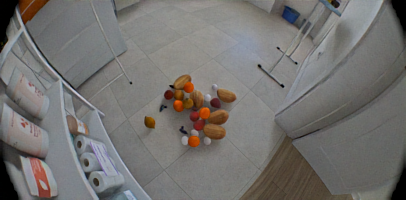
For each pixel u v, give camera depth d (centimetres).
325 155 59.9
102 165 43.2
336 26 66.6
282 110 86.4
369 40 15.6
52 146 22.6
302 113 68.8
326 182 65.0
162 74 104.2
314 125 63.4
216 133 78.7
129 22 141.4
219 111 83.5
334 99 45.2
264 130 90.4
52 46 42.8
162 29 134.4
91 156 39.6
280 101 104.1
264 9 202.7
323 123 57.6
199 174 72.8
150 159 73.5
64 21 41.1
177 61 112.2
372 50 16.1
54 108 29.3
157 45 120.4
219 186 70.1
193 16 154.1
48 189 10.6
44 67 24.5
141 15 151.1
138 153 74.1
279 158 80.8
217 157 78.9
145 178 67.2
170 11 158.5
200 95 90.2
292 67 128.7
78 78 83.0
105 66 103.3
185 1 180.9
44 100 25.9
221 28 145.0
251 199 66.3
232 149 82.2
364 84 26.1
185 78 93.8
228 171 75.1
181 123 87.2
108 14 70.1
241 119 92.8
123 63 106.5
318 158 66.8
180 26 139.5
